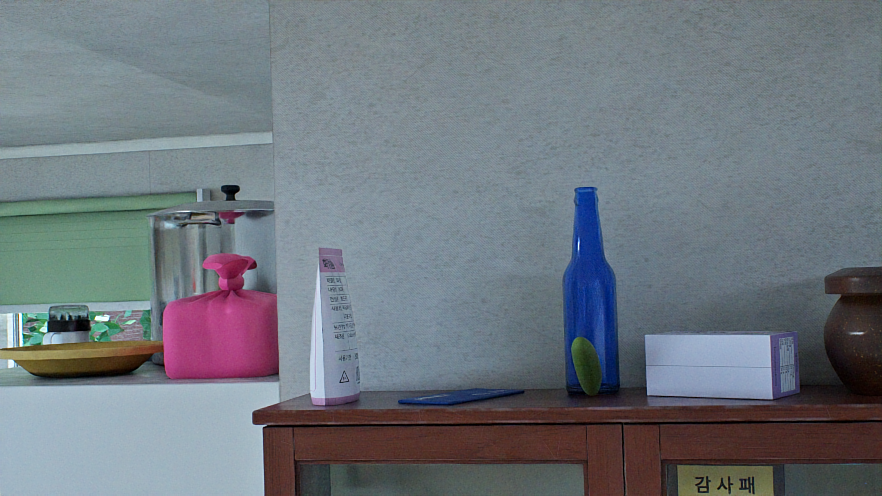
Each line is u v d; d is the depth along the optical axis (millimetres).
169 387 1663
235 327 1734
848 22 1356
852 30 1355
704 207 1384
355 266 1468
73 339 2083
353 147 1471
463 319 1440
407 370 1453
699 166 1386
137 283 3554
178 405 1660
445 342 1444
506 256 1430
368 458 1248
